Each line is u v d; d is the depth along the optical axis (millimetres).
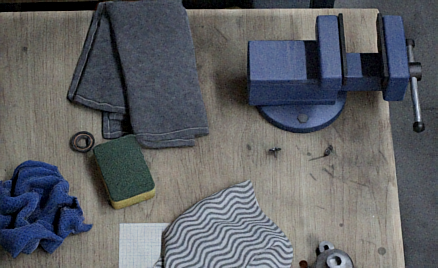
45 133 1784
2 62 1846
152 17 1849
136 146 1738
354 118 1805
